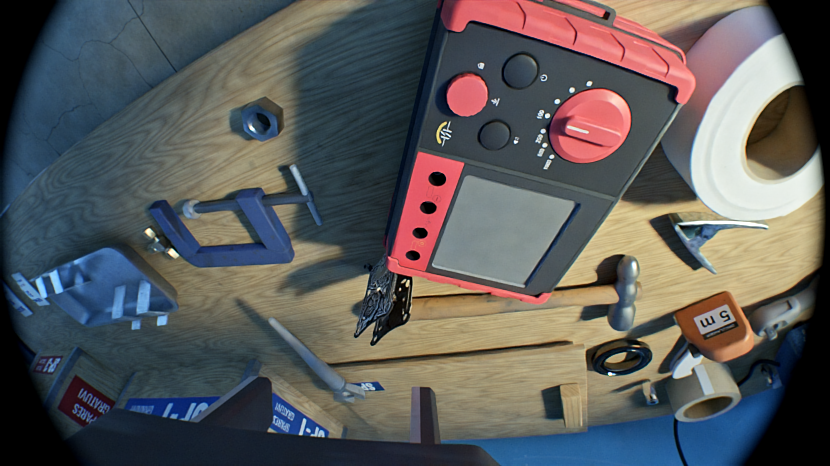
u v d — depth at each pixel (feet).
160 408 1.969
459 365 1.618
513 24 0.527
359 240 1.270
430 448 0.245
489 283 0.913
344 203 1.169
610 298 1.225
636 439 2.013
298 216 1.226
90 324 1.830
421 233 0.852
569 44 0.533
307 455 0.230
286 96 0.952
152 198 1.247
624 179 0.681
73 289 1.754
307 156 1.067
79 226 1.406
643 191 1.021
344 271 1.386
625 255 1.187
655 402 1.615
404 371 1.706
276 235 1.217
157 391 2.107
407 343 1.670
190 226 1.318
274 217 1.203
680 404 1.575
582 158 0.653
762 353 1.507
